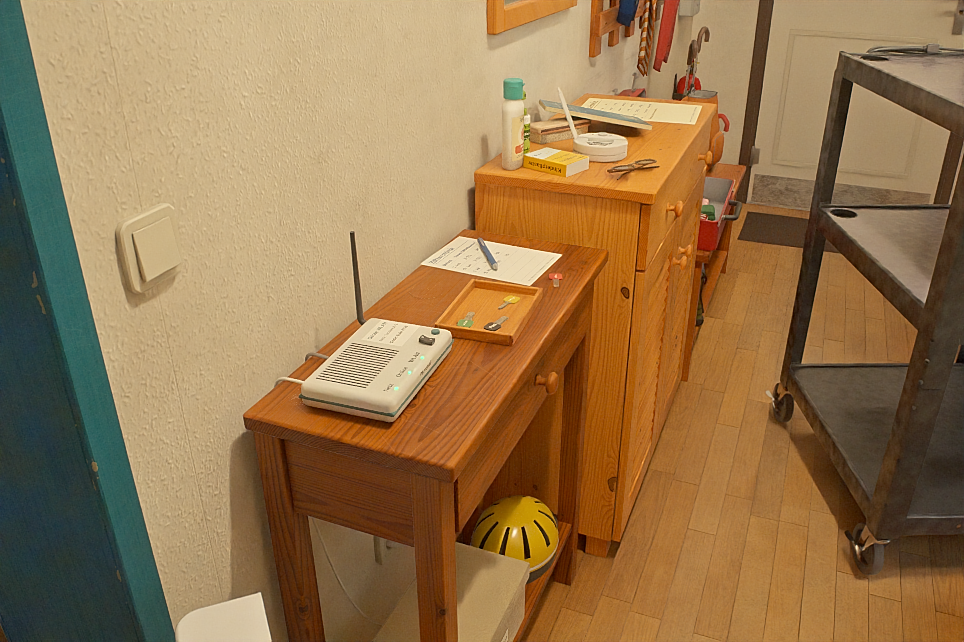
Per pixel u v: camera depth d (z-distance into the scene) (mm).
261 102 986
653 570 1868
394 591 1634
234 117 945
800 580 1833
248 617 885
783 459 2237
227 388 1020
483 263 1440
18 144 675
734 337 2867
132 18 779
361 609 1502
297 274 1123
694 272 2437
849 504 2064
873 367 2294
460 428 991
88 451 810
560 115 2009
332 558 1361
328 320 1221
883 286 1713
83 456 817
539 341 1185
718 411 2452
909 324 2948
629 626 1722
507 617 1379
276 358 1110
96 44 745
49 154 706
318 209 1145
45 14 689
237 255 994
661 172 1583
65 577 941
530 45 1835
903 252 1817
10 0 644
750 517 2026
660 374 2024
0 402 836
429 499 971
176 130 861
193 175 898
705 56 3924
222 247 965
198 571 1024
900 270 1728
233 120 944
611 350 1656
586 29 2228
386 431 986
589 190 1520
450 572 1042
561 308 1281
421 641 1092
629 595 1801
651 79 3177
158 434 915
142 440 892
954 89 1564
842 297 3152
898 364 2296
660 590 1813
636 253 1548
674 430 2366
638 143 1774
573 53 2152
